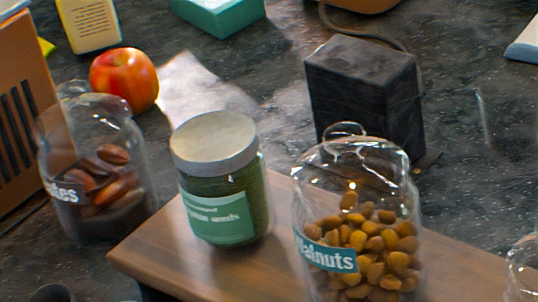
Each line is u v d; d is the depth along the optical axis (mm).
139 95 1404
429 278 1075
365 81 1215
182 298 1105
